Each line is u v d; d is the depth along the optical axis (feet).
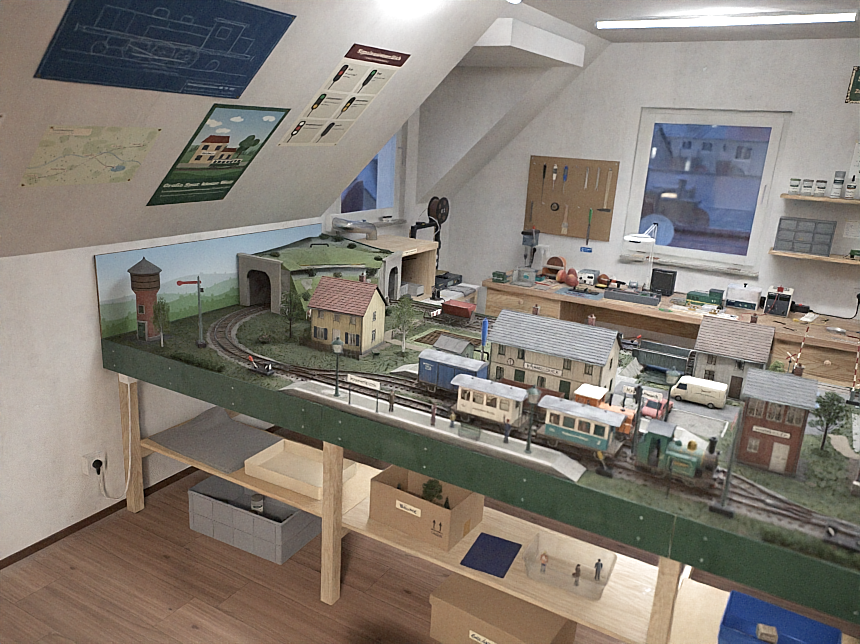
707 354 8.906
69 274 9.246
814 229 14.061
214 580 9.177
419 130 16.062
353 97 10.202
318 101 9.728
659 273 15.189
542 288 15.127
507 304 15.579
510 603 8.142
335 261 11.903
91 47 6.475
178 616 8.508
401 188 16.083
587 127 15.895
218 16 7.105
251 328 10.637
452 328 11.239
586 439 6.845
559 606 7.326
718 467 7.001
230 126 8.928
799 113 13.786
